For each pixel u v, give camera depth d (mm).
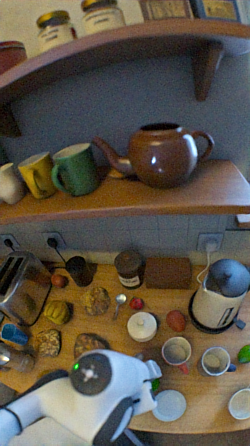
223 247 610
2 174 398
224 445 602
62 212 366
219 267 436
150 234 640
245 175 498
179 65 264
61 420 206
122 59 250
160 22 108
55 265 880
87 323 641
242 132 334
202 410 351
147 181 337
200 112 333
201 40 132
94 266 825
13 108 388
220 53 141
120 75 307
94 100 361
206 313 472
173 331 554
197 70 233
